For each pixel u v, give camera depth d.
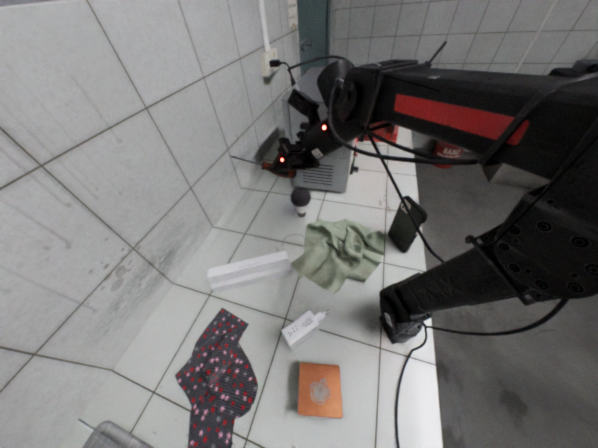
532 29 1.509
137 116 0.392
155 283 0.498
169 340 0.455
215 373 0.369
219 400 0.371
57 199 0.304
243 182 0.806
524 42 1.568
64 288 0.330
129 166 0.395
